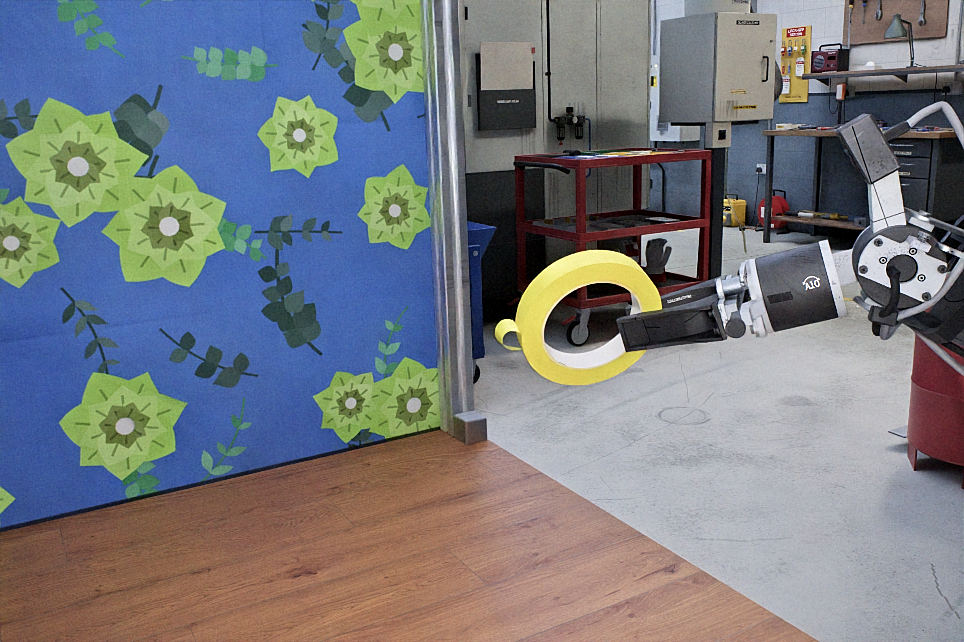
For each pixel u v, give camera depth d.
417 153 0.918
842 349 4.038
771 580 2.139
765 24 4.542
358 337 0.924
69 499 0.809
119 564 0.721
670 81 4.742
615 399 3.469
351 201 0.892
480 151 4.555
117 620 0.641
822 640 1.898
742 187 7.972
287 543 0.746
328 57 0.852
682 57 4.635
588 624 0.616
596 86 5.010
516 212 4.559
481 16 4.414
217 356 0.853
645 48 5.122
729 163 8.070
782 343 4.168
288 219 0.863
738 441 3.006
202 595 0.670
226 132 0.818
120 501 0.832
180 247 0.816
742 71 4.526
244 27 0.808
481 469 0.884
